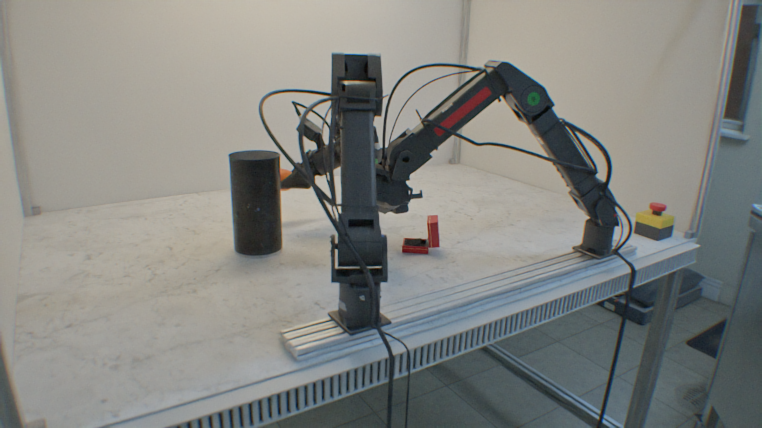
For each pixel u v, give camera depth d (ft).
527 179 5.591
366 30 5.339
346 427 5.898
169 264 3.263
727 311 8.834
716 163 8.909
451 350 2.630
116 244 3.551
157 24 4.252
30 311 2.603
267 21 4.759
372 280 2.353
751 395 4.607
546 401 6.432
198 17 4.417
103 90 4.172
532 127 3.169
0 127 3.143
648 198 4.437
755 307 4.734
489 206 4.729
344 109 2.719
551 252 3.681
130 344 2.369
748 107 8.278
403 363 2.466
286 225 4.051
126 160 4.435
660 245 3.889
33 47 3.794
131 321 2.569
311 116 5.287
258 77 4.871
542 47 5.142
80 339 2.382
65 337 2.389
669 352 7.545
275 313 2.717
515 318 2.850
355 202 2.501
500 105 5.754
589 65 4.724
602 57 4.595
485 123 5.995
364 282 2.419
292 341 2.340
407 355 2.480
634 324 8.359
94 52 4.050
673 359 7.362
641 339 7.903
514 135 5.651
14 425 1.672
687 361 7.309
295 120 5.204
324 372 2.253
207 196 4.751
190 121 4.645
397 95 5.777
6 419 1.639
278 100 5.046
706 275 9.353
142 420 1.896
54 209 4.217
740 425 4.726
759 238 4.781
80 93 4.081
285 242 3.702
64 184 4.208
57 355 2.243
